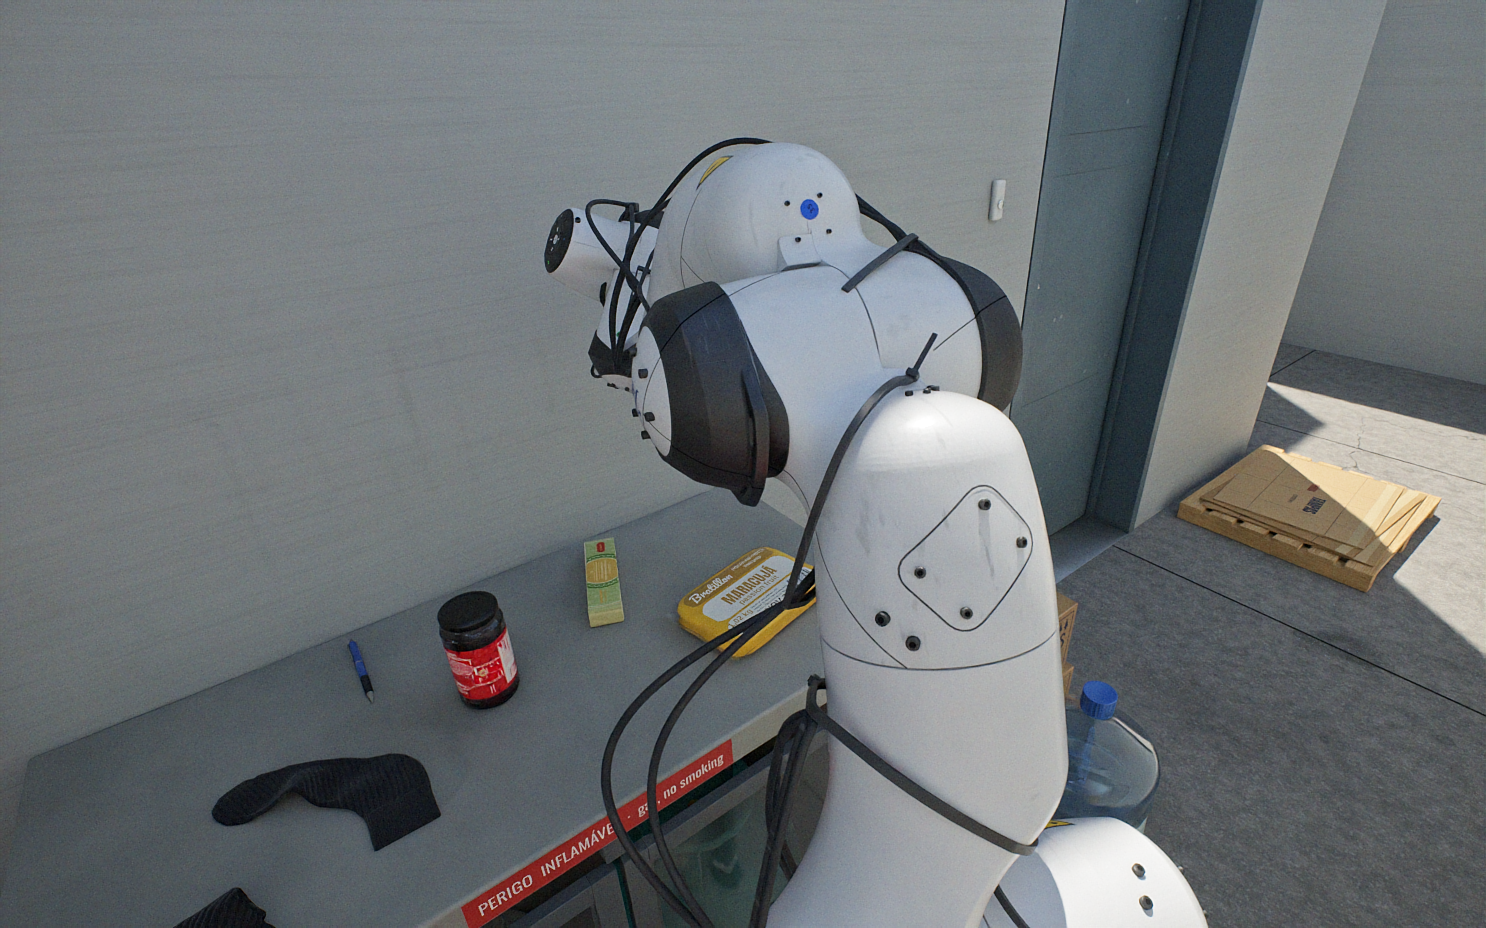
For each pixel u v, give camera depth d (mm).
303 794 730
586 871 1461
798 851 1280
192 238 737
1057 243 1978
